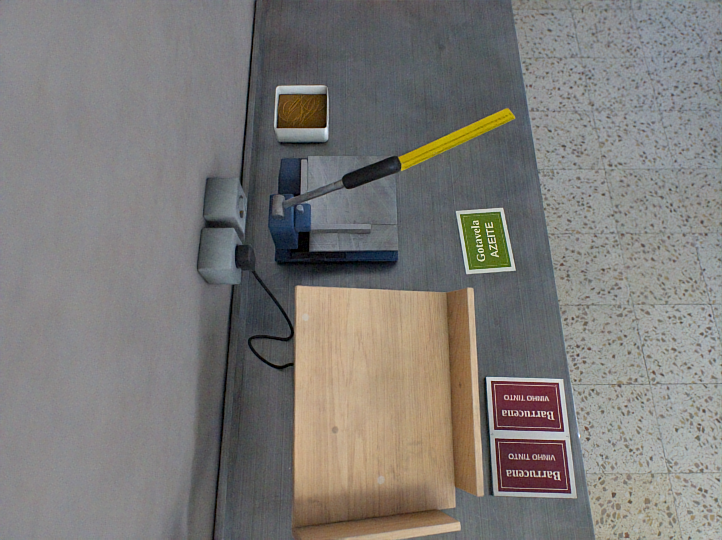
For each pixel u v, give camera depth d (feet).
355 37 4.116
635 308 6.178
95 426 1.469
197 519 2.432
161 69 2.004
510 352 3.214
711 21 7.792
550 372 3.170
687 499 5.432
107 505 1.538
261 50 3.927
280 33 4.129
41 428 1.214
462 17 4.193
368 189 3.363
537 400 3.062
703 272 6.345
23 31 1.156
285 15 4.196
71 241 1.349
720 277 6.322
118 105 1.629
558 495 2.878
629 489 5.465
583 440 5.640
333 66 4.011
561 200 6.697
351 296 2.515
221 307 2.910
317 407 2.360
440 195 3.608
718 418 5.727
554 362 3.192
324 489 2.308
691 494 5.450
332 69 4.001
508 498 2.917
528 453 2.956
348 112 3.857
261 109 3.865
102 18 1.527
